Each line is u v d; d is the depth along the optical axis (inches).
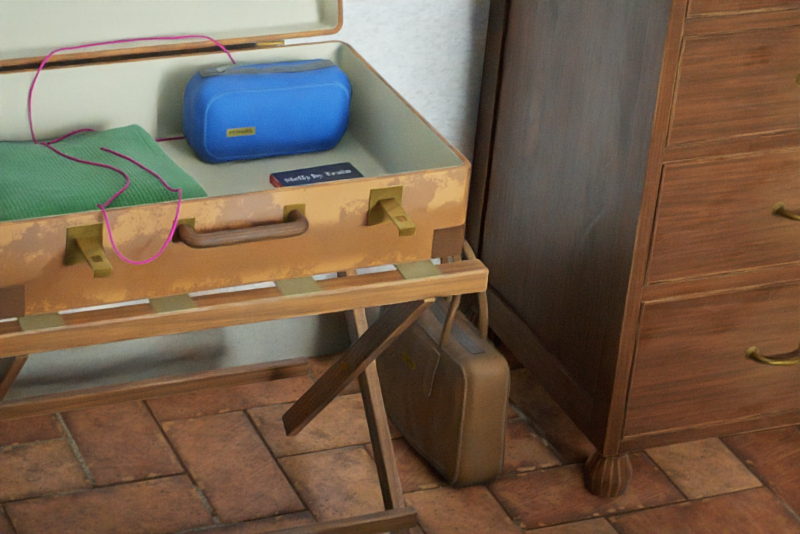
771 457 135.45
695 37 116.32
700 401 128.73
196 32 121.07
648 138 118.50
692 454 134.99
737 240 124.10
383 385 134.04
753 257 125.16
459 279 110.89
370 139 120.26
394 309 115.22
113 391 126.45
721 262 124.39
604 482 129.02
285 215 106.49
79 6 118.07
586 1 123.53
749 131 120.80
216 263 106.24
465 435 127.44
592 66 123.78
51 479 127.14
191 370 138.04
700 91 118.20
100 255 101.46
